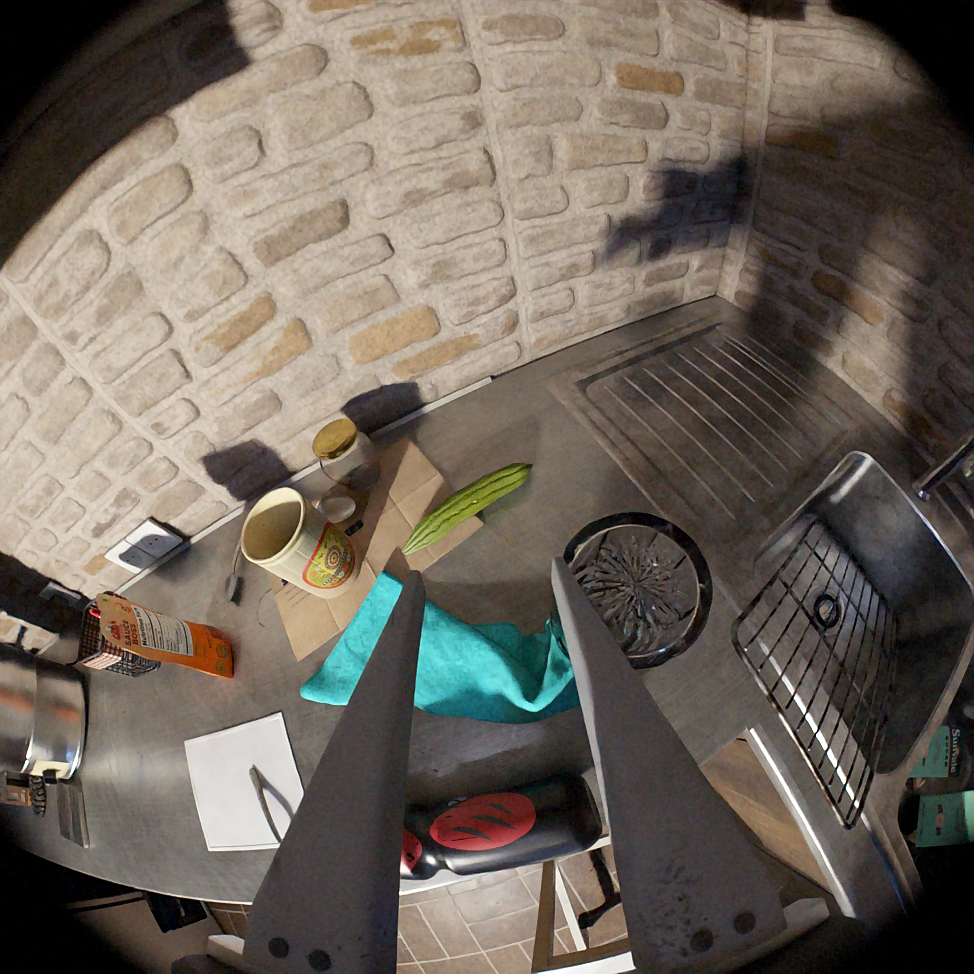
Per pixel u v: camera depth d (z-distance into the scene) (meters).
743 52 0.198
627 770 0.056
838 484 0.415
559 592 0.114
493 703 0.289
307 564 0.324
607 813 0.056
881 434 0.358
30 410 0.202
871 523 0.369
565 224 0.409
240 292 0.302
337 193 0.276
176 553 0.492
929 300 0.213
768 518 0.345
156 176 0.158
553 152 0.321
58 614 0.397
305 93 0.176
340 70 0.170
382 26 0.143
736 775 0.315
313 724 0.309
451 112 0.246
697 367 0.513
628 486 0.412
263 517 0.344
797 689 0.212
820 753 0.188
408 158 0.276
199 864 0.186
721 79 0.245
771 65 0.186
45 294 0.148
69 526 0.327
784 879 0.203
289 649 0.365
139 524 0.416
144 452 0.352
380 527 0.440
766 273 0.492
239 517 0.508
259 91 0.151
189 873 0.173
